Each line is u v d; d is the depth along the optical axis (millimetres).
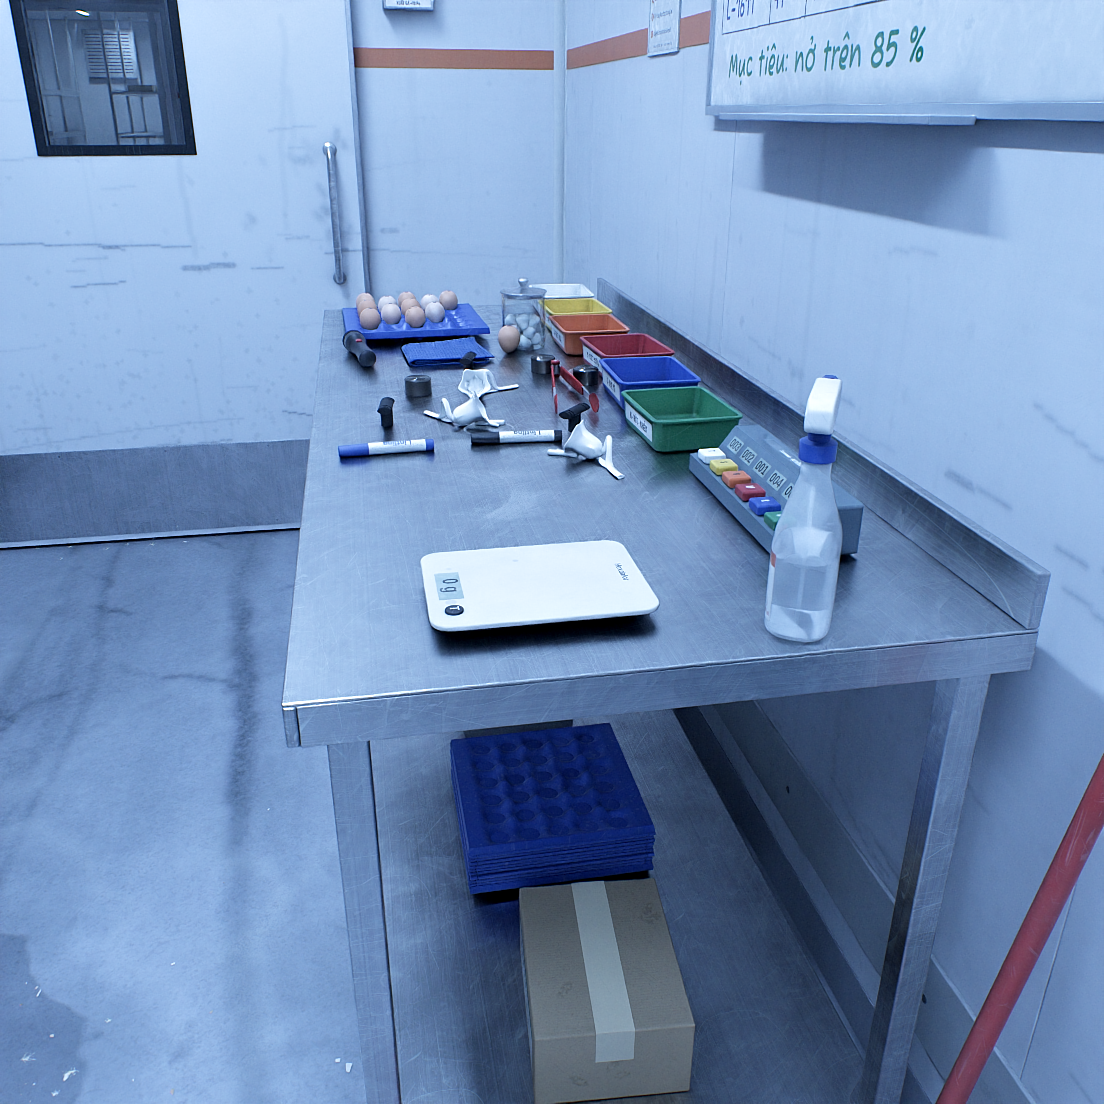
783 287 1619
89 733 2332
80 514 3294
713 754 2143
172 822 2042
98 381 3139
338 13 2863
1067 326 972
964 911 1228
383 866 1642
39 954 1719
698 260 2013
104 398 3163
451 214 3205
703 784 1847
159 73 10798
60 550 3301
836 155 1409
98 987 1655
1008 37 1000
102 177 2913
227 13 2810
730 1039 1337
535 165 3195
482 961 1459
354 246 3128
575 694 866
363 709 831
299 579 1031
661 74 2157
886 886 1423
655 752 1939
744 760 1965
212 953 1725
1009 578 957
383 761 1907
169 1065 1520
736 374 1625
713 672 885
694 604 983
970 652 934
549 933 1352
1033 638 942
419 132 3089
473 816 1600
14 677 2560
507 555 1045
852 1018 1557
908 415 1273
